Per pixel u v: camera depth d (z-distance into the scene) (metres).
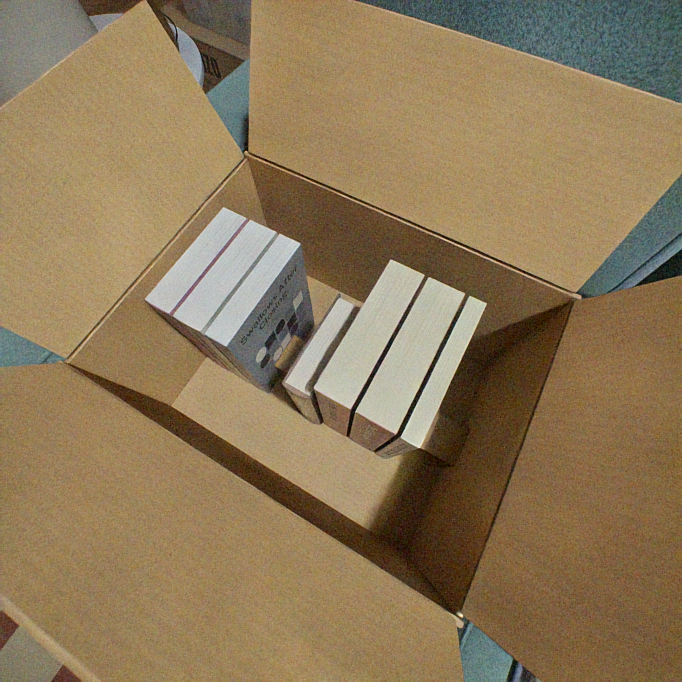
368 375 0.281
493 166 0.282
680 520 0.167
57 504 0.170
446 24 0.353
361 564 0.232
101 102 0.271
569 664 0.169
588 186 0.261
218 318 0.320
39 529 0.154
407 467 0.457
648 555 0.169
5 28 0.487
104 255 0.301
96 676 0.117
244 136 0.460
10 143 0.237
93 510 0.176
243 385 0.500
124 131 0.288
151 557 0.167
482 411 0.412
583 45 0.316
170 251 0.349
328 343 0.334
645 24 0.288
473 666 0.392
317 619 0.178
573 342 0.287
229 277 0.335
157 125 0.306
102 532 0.167
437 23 0.356
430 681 0.174
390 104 0.289
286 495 0.313
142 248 0.324
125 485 0.201
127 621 0.137
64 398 0.249
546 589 0.197
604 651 0.162
